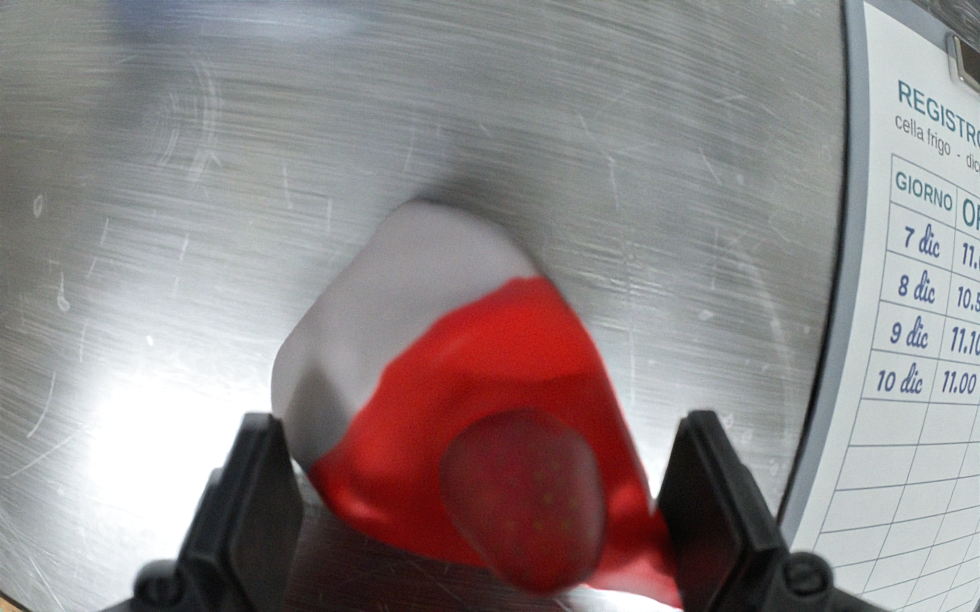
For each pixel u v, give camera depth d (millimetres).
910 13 158
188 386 156
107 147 146
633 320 165
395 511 97
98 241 149
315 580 166
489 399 97
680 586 102
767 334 169
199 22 145
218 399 158
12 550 156
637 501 104
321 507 163
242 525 83
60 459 155
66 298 150
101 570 160
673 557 106
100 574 160
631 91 158
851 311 166
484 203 158
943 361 173
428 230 126
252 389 158
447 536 97
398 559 167
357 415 104
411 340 103
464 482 80
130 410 156
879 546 180
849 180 163
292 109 151
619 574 105
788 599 70
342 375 114
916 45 159
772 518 92
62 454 155
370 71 152
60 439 154
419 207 139
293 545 110
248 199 153
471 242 115
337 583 167
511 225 159
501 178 158
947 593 193
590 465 81
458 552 98
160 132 148
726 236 164
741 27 158
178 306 154
